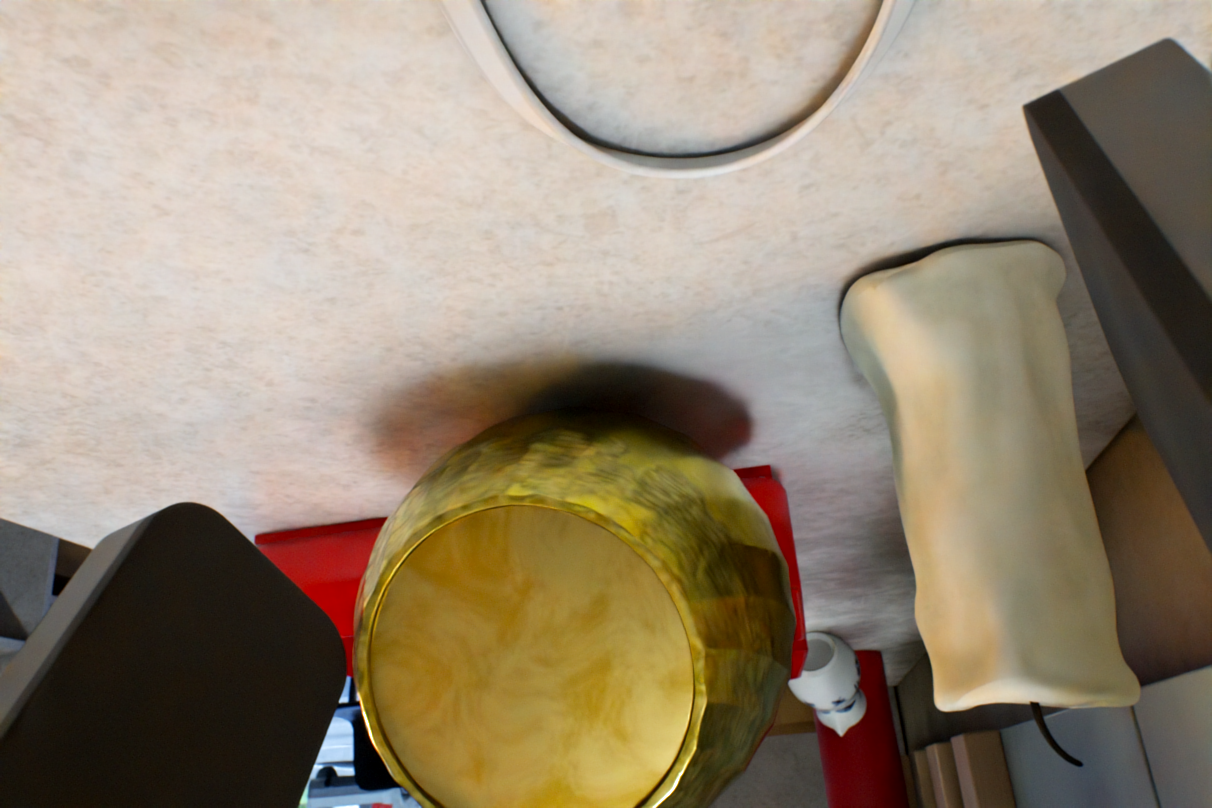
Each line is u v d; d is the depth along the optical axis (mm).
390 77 180
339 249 233
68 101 180
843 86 185
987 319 242
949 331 243
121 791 63
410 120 192
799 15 174
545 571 259
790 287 268
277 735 75
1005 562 226
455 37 173
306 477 381
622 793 256
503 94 182
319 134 194
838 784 956
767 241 245
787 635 293
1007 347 240
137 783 64
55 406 302
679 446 300
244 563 78
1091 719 445
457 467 284
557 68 182
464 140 199
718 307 276
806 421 367
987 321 242
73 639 64
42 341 263
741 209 230
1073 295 286
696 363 310
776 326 290
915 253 256
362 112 189
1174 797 359
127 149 193
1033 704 233
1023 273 248
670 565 252
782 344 302
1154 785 381
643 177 216
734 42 179
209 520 77
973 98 199
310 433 339
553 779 259
